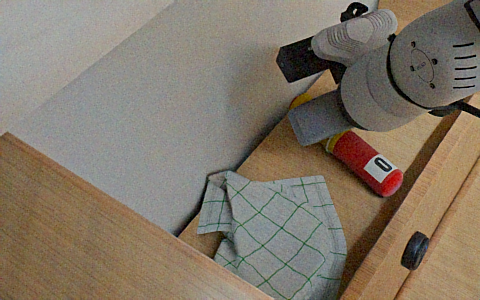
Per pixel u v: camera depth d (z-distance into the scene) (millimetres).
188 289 277
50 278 280
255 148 945
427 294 892
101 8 250
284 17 938
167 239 293
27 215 301
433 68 598
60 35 238
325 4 1004
